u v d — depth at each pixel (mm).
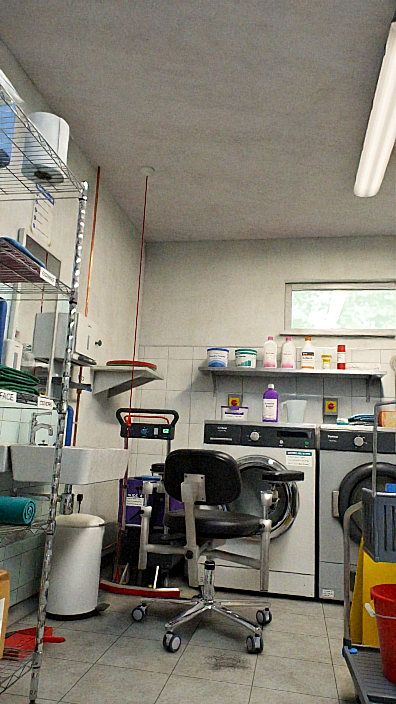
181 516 2331
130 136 2826
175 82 2392
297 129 2690
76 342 2616
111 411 3544
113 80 2402
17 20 2098
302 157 2940
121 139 2858
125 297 3789
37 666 1653
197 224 3892
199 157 2993
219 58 2233
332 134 2718
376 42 2111
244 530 2285
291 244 4044
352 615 2164
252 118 2619
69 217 2850
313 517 2984
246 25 2056
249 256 4091
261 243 4092
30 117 1838
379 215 3601
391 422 3139
